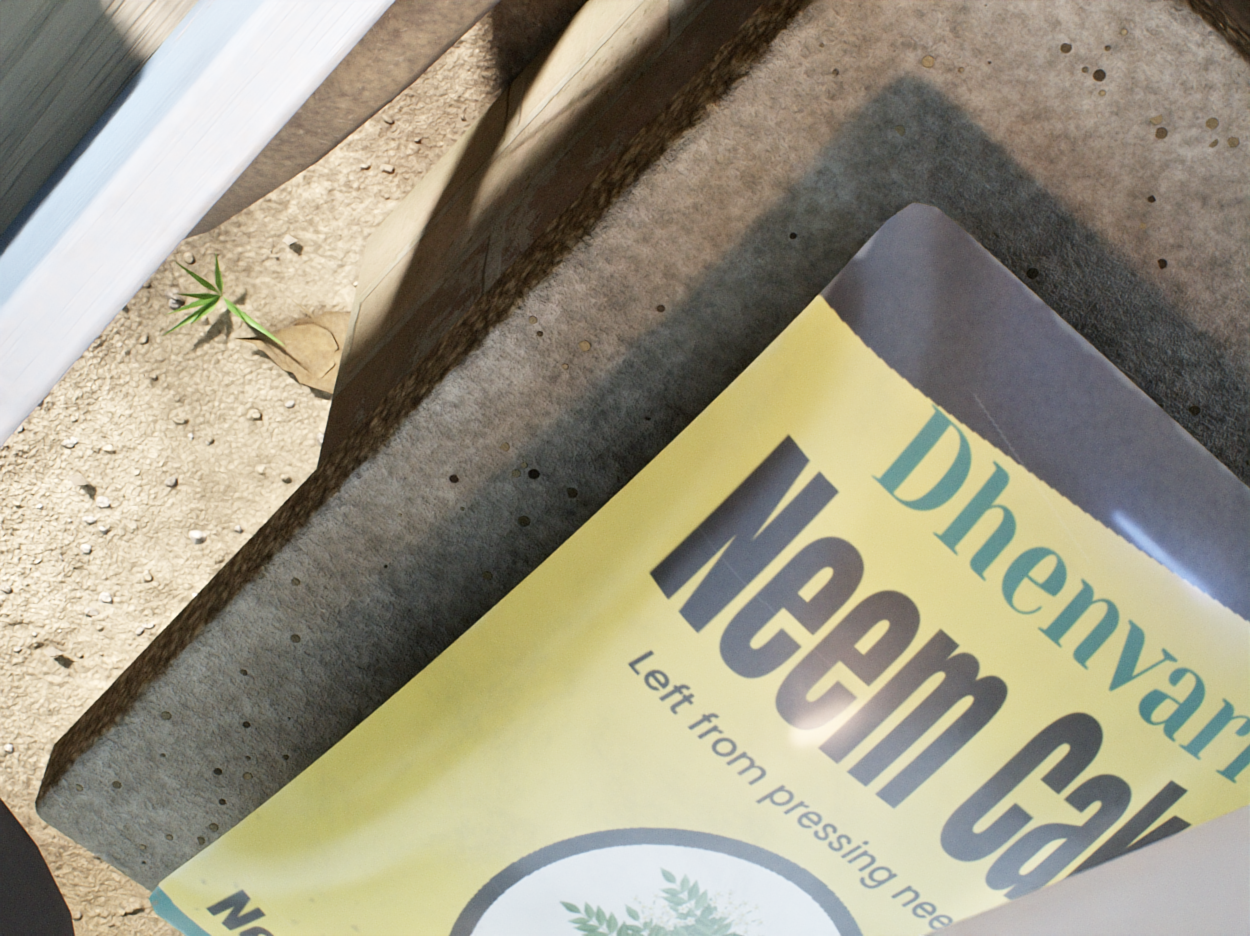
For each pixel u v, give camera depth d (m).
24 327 0.553
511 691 0.938
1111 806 0.935
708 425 0.908
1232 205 0.923
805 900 0.947
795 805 0.928
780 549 0.898
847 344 0.885
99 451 1.547
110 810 1.060
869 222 0.930
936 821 0.932
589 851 0.945
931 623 0.903
